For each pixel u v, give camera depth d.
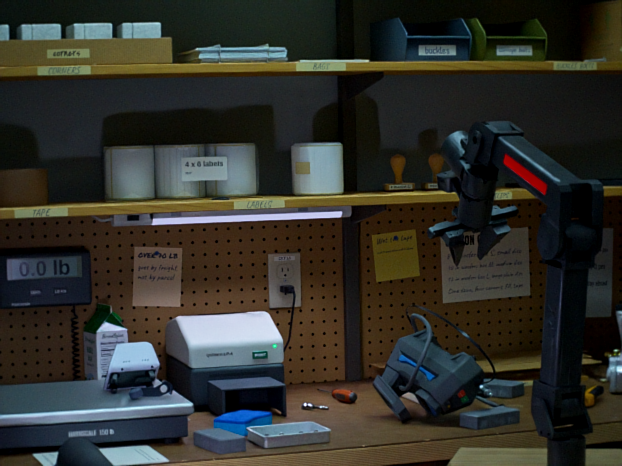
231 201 3.028
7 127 3.175
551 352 2.423
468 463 2.550
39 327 3.175
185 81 3.283
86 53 2.936
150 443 2.730
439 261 3.433
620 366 3.096
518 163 2.478
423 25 3.354
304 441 2.692
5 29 2.902
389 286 3.401
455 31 3.235
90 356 3.100
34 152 3.195
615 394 3.104
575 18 3.550
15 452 2.646
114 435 2.681
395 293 3.406
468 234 3.450
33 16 3.178
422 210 3.415
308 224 3.337
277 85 3.344
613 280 3.567
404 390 2.892
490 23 3.486
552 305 2.415
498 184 3.512
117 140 3.246
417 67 3.129
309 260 3.342
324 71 3.072
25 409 2.667
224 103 3.311
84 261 3.141
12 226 3.147
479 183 2.593
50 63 2.917
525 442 2.770
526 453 2.613
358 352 3.368
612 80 3.587
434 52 3.156
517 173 2.482
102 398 2.773
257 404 3.108
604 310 3.564
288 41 3.346
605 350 3.571
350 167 3.340
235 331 3.087
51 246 3.174
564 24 3.542
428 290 3.429
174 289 3.256
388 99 3.422
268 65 3.035
